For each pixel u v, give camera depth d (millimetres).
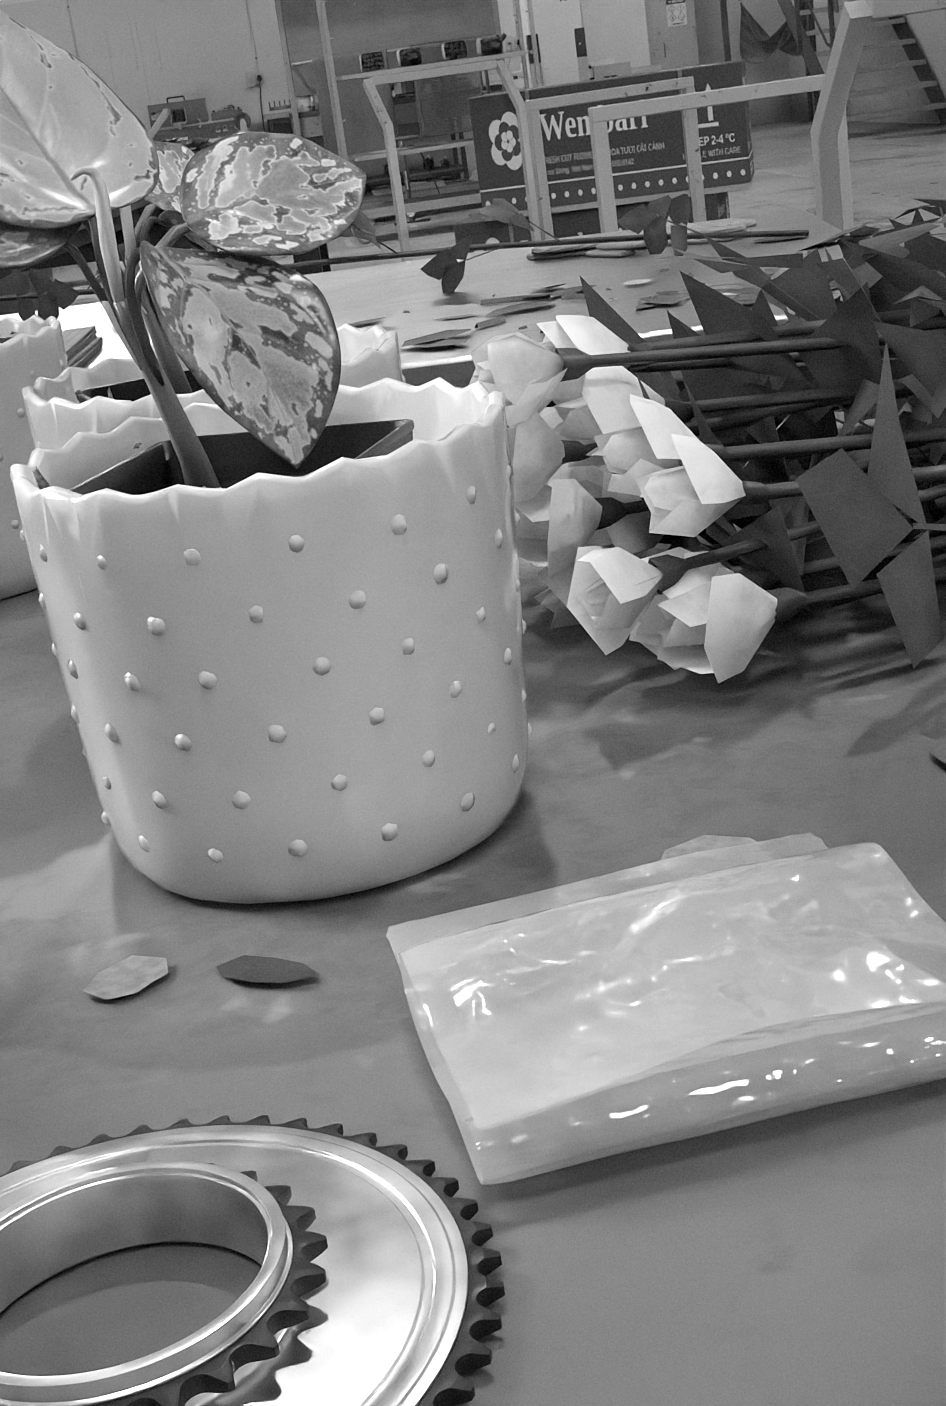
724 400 649
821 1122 347
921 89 16585
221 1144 358
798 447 606
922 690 560
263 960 439
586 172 6784
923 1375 279
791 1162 336
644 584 551
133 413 582
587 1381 288
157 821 466
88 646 455
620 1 16225
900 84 17086
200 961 448
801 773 510
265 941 454
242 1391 288
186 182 477
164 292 441
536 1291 311
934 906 424
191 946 456
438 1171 348
